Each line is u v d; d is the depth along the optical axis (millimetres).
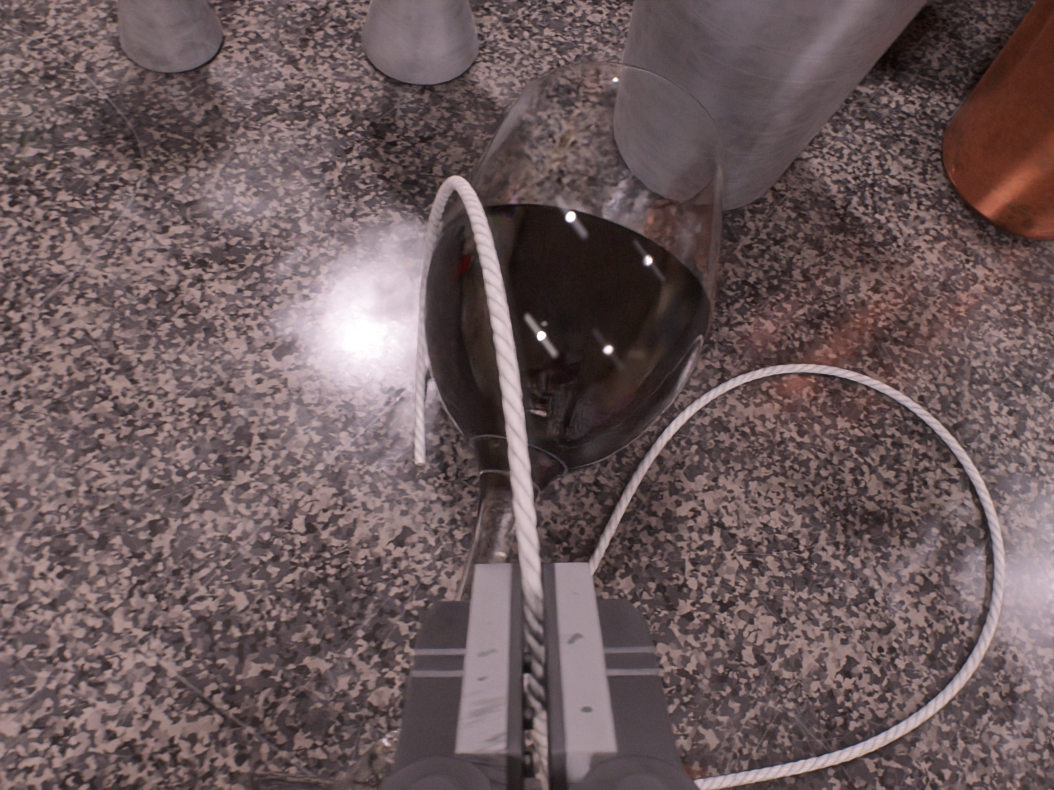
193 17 256
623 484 223
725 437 233
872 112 295
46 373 217
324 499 212
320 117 264
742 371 243
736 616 212
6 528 200
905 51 310
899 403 245
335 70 273
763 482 229
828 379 245
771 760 198
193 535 204
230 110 261
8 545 198
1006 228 275
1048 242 278
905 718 206
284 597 201
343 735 189
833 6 179
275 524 208
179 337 226
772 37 190
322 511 211
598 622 97
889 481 233
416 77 271
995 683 212
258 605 199
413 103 271
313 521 209
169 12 249
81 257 233
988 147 261
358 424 222
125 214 241
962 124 274
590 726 81
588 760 78
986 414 247
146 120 256
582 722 81
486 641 94
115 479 208
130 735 184
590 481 223
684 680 203
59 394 215
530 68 284
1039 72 236
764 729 201
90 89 258
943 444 240
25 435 210
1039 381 254
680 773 74
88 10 272
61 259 232
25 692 185
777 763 198
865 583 220
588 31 295
